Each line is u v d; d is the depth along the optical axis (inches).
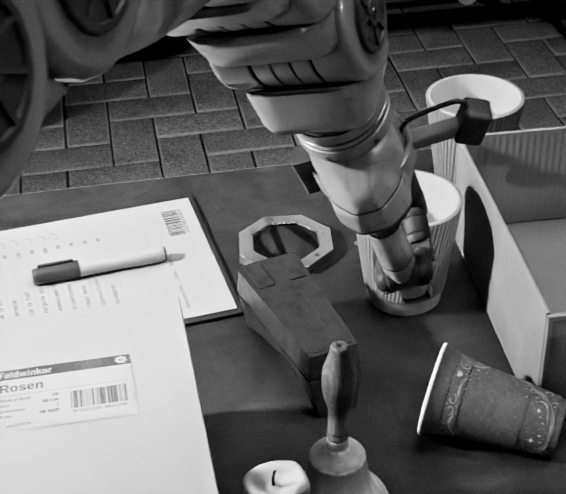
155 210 53.65
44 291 49.06
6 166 14.72
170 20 19.08
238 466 41.13
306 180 31.14
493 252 45.71
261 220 52.39
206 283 49.21
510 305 44.14
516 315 43.50
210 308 47.88
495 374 40.72
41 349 38.28
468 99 29.97
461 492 39.91
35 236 52.26
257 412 43.26
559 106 124.84
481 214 46.88
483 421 40.17
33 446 34.79
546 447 40.11
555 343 40.51
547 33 138.73
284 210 53.71
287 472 34.77
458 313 47.51
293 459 41.33
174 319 39.33
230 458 41.45
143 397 36.35
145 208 53.80
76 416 35.73
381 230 30.39
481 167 50.33
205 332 46.97
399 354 45.61
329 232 51.51
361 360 45.39
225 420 42.97
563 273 49.16
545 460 40.98
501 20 141.75
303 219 52.36
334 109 27.31
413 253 31.89
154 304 40.00
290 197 54.55
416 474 40.62
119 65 135.02
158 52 137.47
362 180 29.45
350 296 48.57
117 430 35.23
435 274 46.48
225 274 49.71
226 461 41.34
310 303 44.03
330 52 25.47
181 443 34.73
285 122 28.08
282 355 45.74
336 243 51.56
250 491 33.98
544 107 124.82
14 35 14.63
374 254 33.03
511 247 43.30
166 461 34.17
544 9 143.01
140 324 39.17
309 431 42.41
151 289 48.98
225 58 25.78
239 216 53.42
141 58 136.73
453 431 40.77
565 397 41.91
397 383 44.30
